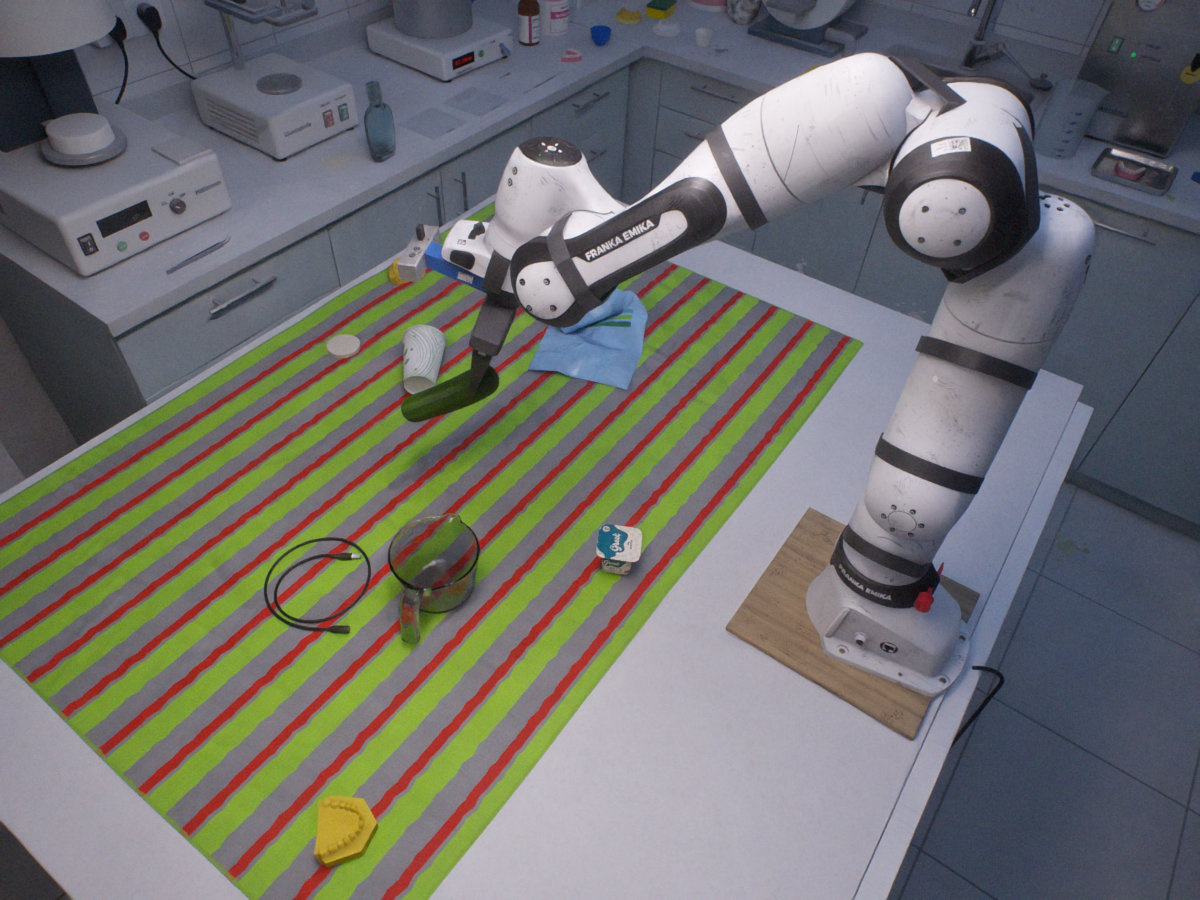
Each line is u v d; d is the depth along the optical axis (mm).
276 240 1665
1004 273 725
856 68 695
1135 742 1957
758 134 743
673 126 2556
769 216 790
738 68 2332
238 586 1174
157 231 1591
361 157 1895
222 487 1297
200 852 932
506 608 1167
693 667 1116
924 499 838
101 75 1849
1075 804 1850
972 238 661
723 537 1271
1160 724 1992
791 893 929
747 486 1344
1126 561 2327
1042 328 748
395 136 1972
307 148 1913
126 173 1551
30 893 1644
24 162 1563
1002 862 1759
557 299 863
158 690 1062
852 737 1058
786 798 1001
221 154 1877
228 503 1275
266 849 937
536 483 1329
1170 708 2022
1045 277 714
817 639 1143
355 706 1058
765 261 1796
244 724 1036
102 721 1031
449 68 2156
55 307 1611
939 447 836
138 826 949
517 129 2169
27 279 1613
